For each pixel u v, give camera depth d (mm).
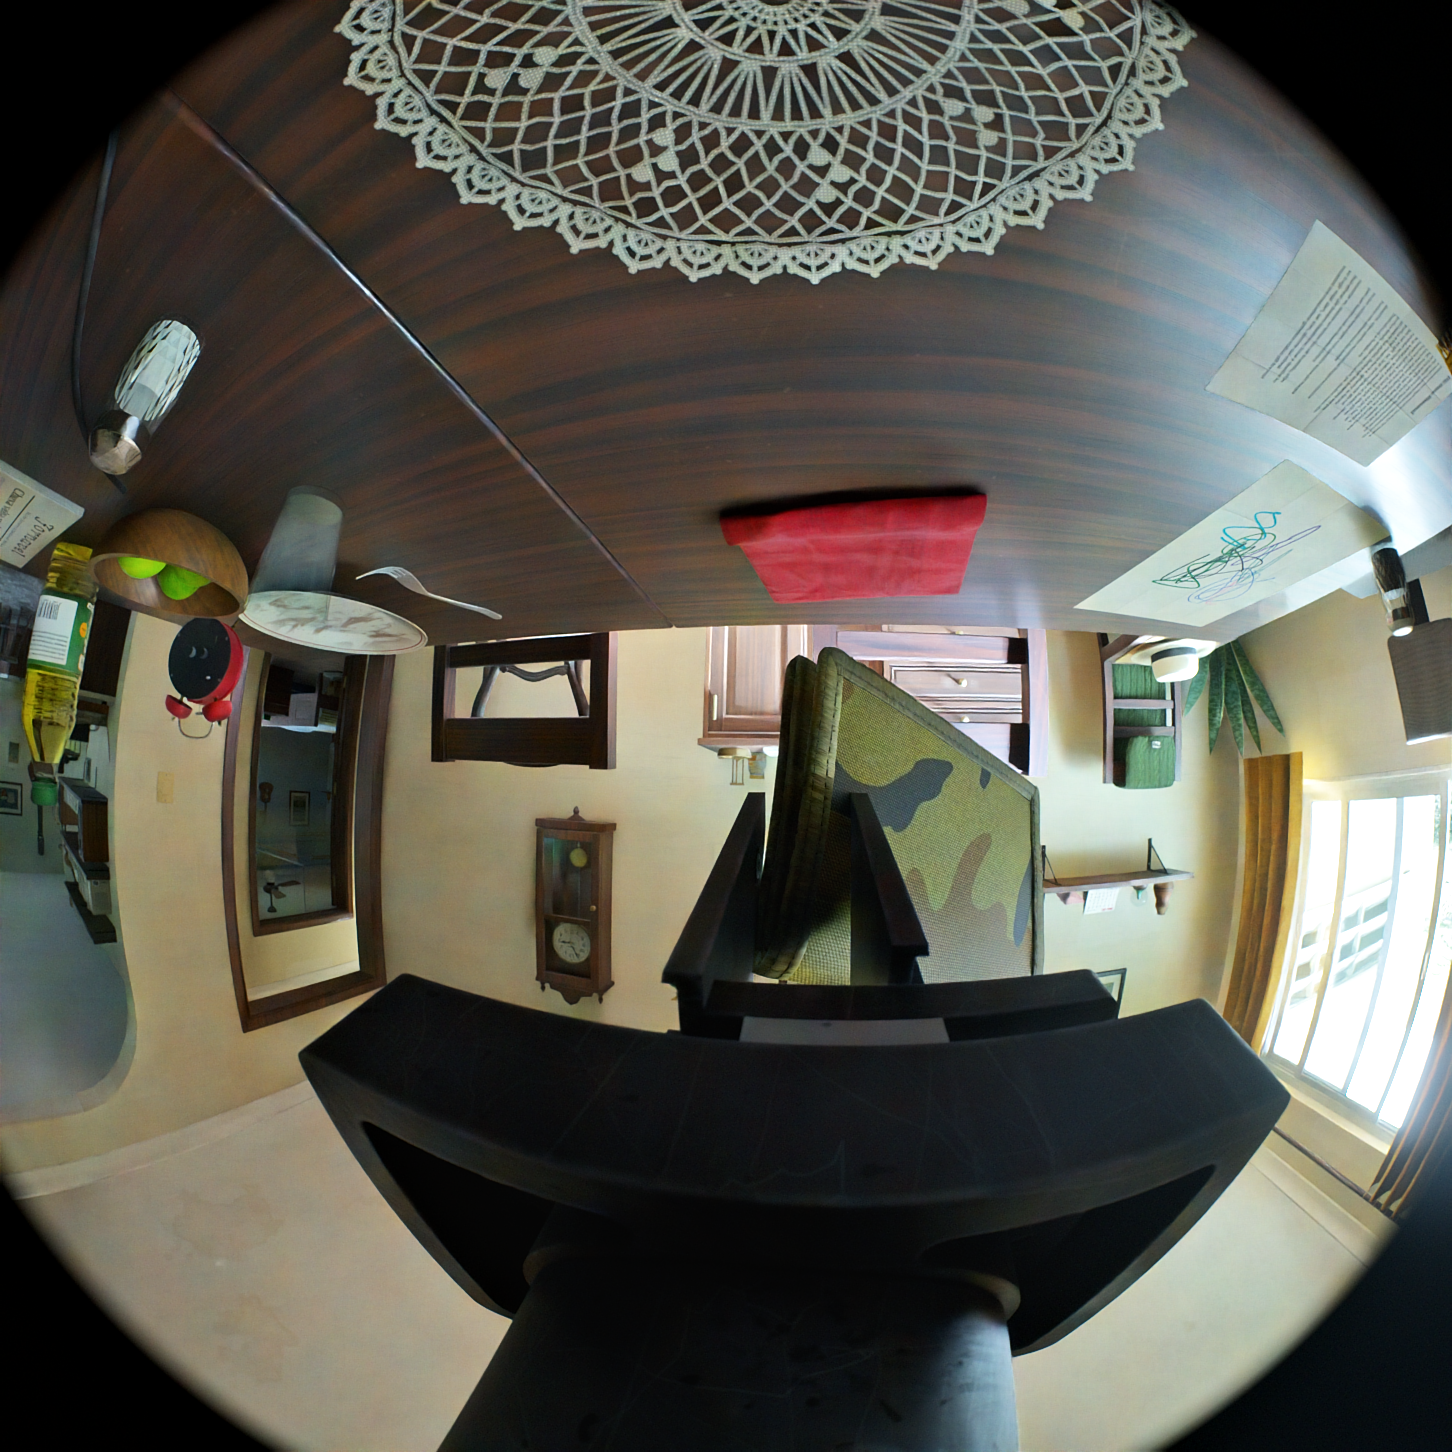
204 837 1298
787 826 119
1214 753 1587
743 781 2012
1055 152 61
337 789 3322
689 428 243
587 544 380
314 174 59
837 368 192
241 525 277
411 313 143
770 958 100
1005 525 309
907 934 57
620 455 267
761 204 110
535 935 2098
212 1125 907
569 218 113
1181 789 1614
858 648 753
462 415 218
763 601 498
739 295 154
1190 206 51
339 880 3219
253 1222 604
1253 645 1420
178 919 1107
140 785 1016
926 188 93
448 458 254
